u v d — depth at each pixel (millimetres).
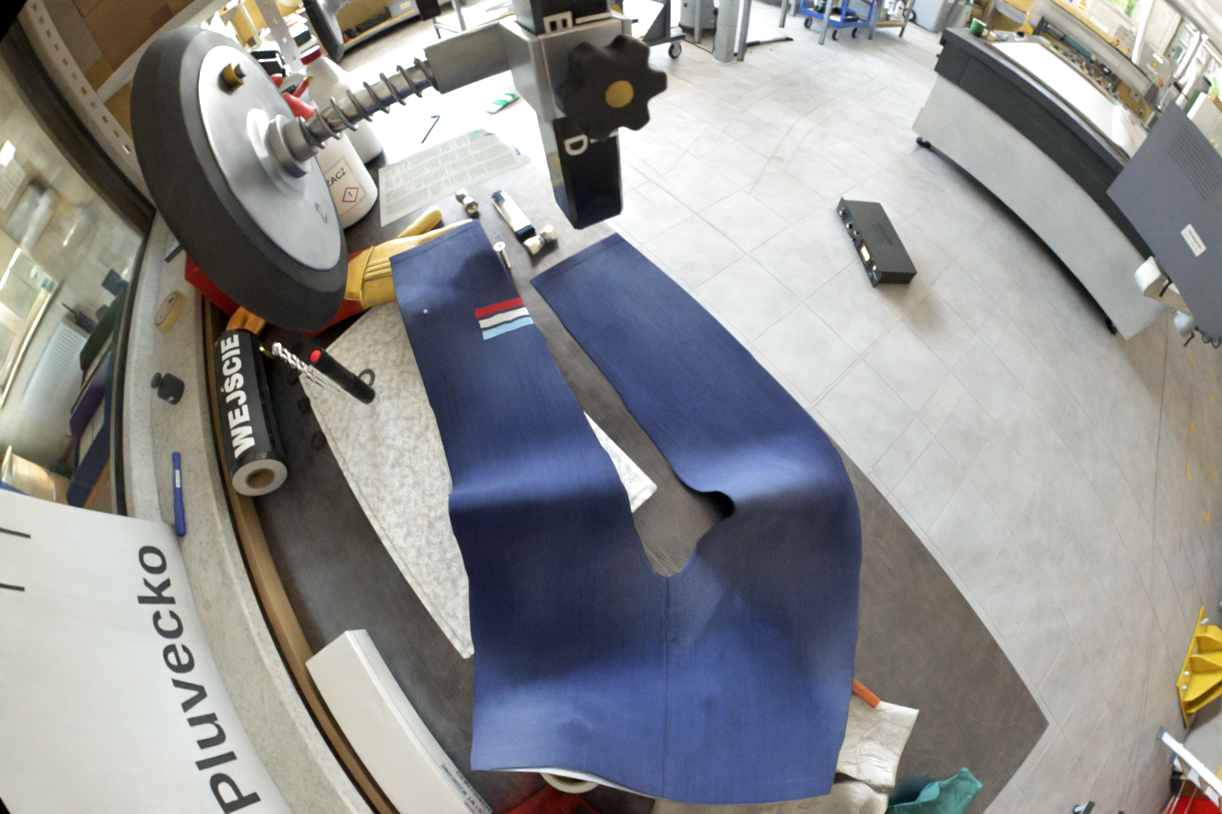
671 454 470
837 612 397
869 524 433
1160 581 952
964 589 1124
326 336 558
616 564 430
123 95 341
